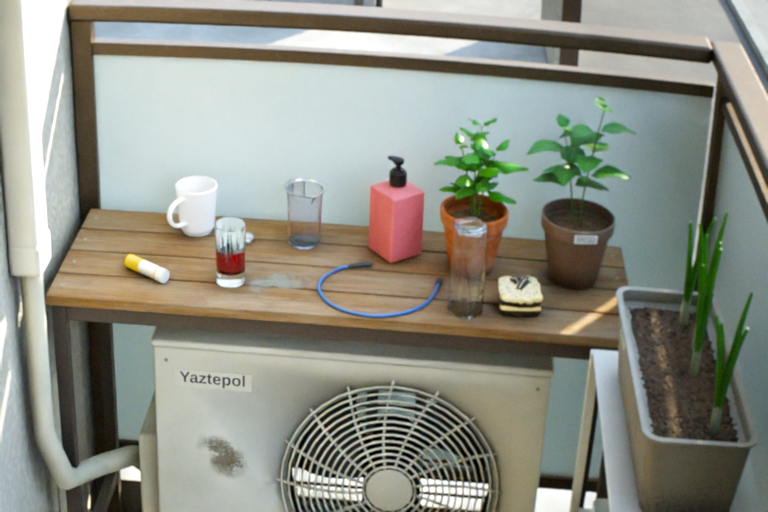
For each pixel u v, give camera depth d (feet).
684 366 6.889
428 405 8.781
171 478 9.449
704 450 6.247
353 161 9.315
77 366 10.111
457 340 8.363
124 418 10.656
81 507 9.561
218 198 9.637
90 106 9.421
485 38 8.618
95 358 10.381
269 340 8.902
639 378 6.801
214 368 8.974
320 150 9.323
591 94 8.748
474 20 8.649
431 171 9.239
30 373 8.673
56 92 9.018
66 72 9.219
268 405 9.031
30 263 8.218
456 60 8.809
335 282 8.754
